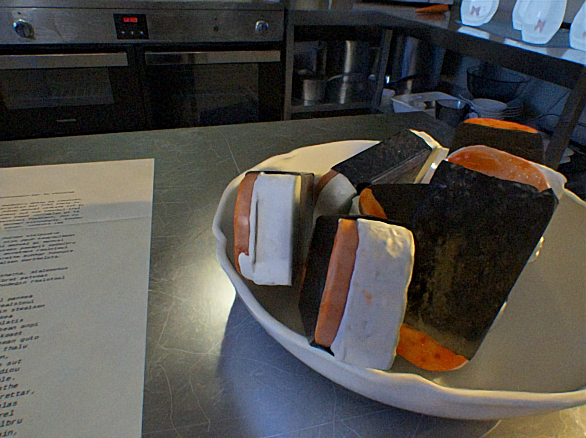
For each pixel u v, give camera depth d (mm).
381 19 1572
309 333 142
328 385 191
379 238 127
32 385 183
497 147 222
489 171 163
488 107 1608
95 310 222
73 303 226
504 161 160
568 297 226
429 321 172
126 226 290
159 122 1589
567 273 239
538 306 226
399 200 221
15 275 242
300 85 1784
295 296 223
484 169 164
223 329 216
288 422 175
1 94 1366
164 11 1395
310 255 199
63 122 1475
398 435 172
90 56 1344
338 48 2018
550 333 207
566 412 185
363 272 124
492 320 161
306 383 191
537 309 224
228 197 236
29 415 172
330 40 2043
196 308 228
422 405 142
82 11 1319
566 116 964
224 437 168
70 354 198
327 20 1552
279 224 162
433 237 172
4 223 286
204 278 249
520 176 158
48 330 209
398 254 125
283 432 171
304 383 191
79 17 1325
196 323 219
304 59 1949
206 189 341
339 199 239
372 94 1910
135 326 214
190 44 1486
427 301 173
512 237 158
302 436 170
